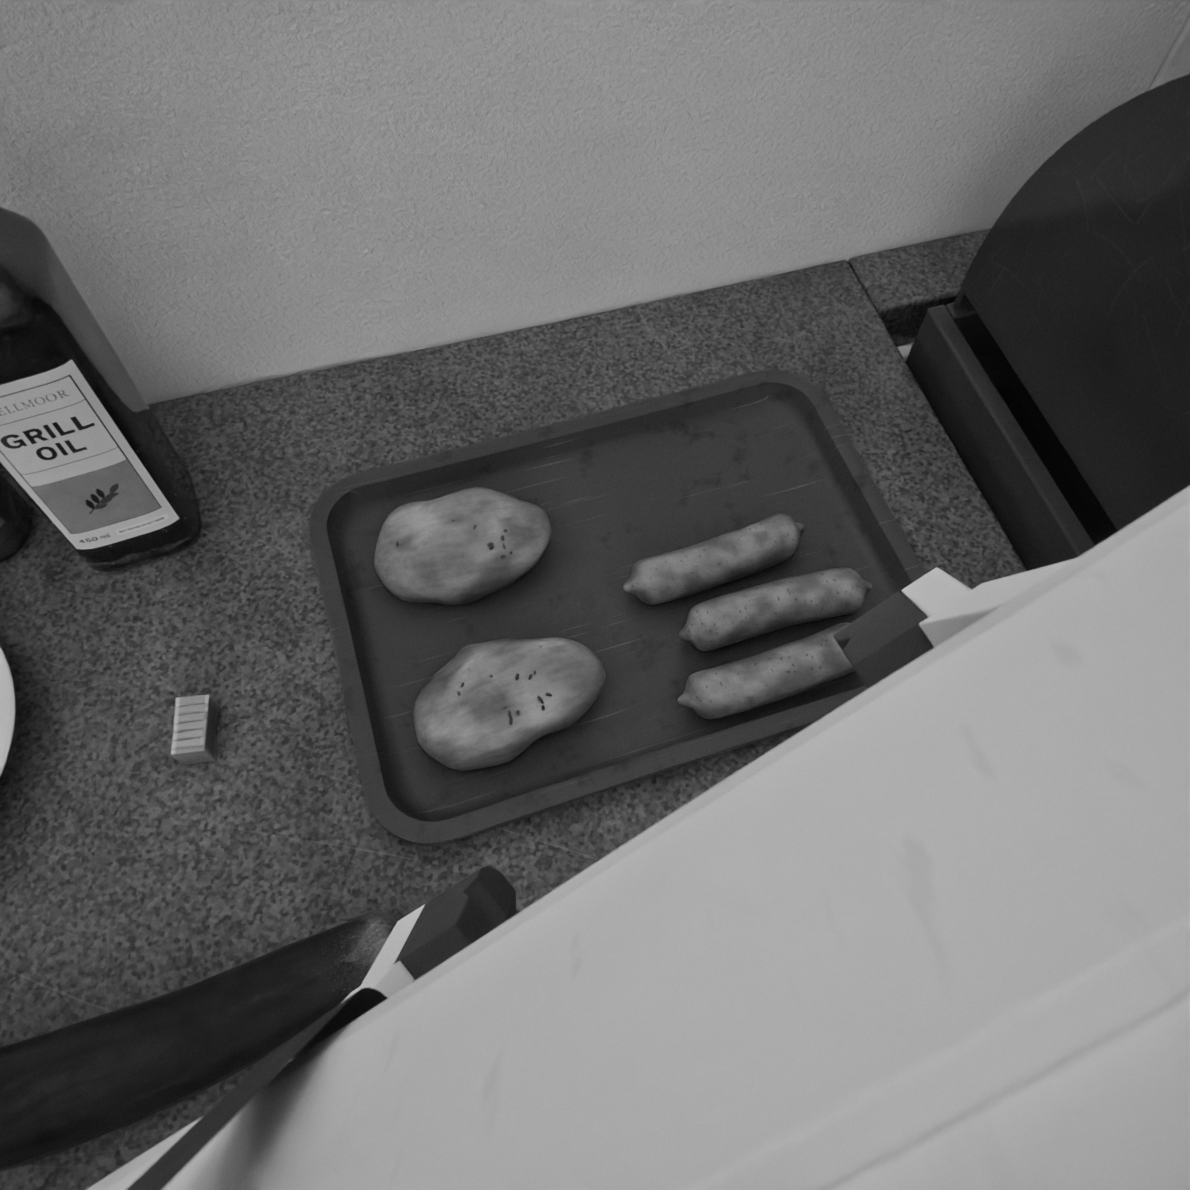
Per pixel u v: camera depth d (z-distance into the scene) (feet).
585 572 1.662
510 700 1.432
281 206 1.578
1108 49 1.784
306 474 1.762
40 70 1.298
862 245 2.045
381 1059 0.215
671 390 1.870
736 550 1.582
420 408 1.840
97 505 1.499
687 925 0.177
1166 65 1.861
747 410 1.833
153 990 1.339
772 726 1.472
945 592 0.334
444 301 1.843
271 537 1.696
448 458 1.711
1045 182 1.509
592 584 1.650
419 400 1.849
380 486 1.693
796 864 0.171
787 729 1.470
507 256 1.795
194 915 1.388
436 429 1.816
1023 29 1.693
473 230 1.725
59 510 1.480
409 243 1.710
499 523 1.577
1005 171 1.980
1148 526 0.198
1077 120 1.914
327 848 1.435
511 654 1.462
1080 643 0.174
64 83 1.320
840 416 1.842
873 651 0.330
